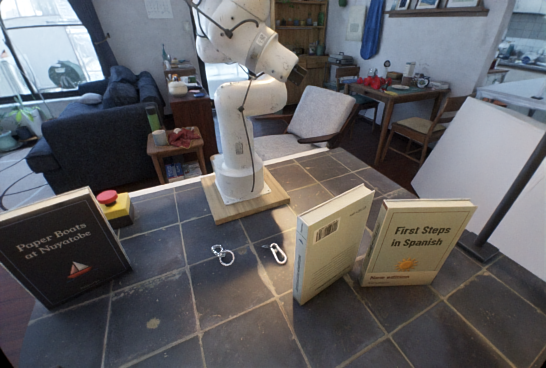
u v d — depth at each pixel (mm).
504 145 1228
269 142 1897
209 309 397
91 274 410
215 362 333
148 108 1650
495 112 1329
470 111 1517
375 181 723
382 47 2867
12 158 2493
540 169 1028
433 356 338
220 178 602
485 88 1943
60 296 392
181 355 340
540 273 931
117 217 539
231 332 367
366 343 353
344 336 362
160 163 1936
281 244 517
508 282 435
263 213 601
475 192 1336
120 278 444
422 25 2363
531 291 419
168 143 1643
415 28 2436
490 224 460
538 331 360
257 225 565
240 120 524
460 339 356
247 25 373
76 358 334
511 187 416
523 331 362
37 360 329
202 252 498
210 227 559
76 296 410
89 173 1854
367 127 3267
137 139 1897
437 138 2017
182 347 349
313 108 1960
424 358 336
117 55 2947
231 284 436
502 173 1203
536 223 993
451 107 1754
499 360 330
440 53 2269
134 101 1950
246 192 605
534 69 2747
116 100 1853
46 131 1599
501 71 2183
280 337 361
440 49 2260
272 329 371
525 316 381
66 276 384
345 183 714
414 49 2501
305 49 3901
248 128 548
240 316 388
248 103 510
